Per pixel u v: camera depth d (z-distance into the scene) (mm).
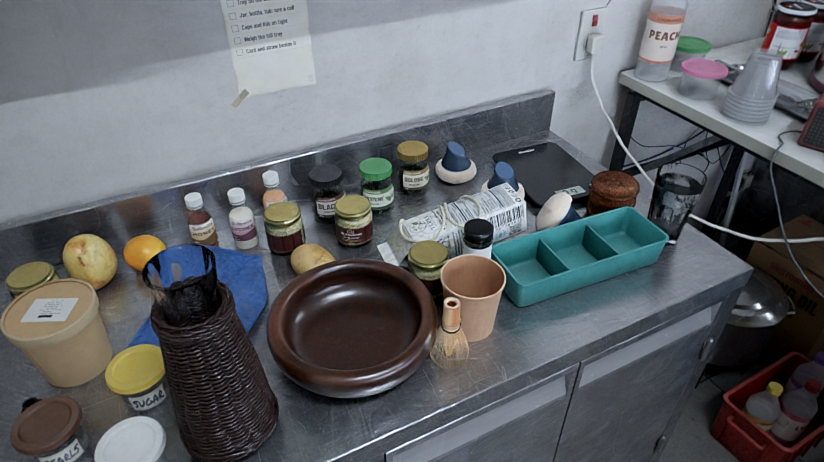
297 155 1131
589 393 983
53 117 926
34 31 850
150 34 924
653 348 1013
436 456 857
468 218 979
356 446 741
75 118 942
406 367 756
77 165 985
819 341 1768
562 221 1038
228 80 1024
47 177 973
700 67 1309
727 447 1642
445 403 791
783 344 1850
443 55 1204
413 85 1211
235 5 957
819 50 1467
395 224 1115
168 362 618
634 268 997
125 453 671
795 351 1821
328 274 903
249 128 1093
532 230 1097
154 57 946
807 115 1247
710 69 1300
